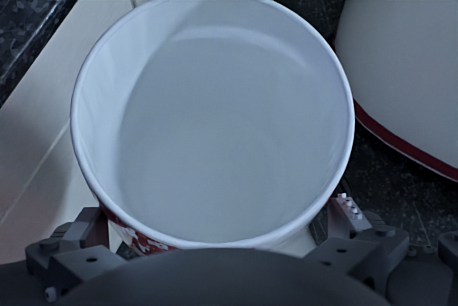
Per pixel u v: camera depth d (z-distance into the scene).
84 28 0.302
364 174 0.528
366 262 0.150
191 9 0.227
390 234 0.177
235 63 0.264
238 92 0.283
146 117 0.283
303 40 0.222
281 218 0.282
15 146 0.296
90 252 0.158
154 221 0.283
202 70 0.271
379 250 0.157
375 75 0.455
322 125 0.243
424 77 0.424
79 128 0.205
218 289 0.082
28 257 0.174
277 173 0.291
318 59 0.222
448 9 0.384
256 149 0.295
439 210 0.516
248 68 0.264
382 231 0.177
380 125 0.489
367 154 0.533
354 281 0.097
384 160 0.531
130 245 0.234
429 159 0.483
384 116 0.476
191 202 0.286
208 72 0.273
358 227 0.189
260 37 0.239
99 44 0.211
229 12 0.229
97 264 0.150
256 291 0.081
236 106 0.291
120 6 0.324
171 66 0.262
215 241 0.282
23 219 0.339
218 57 0.261
